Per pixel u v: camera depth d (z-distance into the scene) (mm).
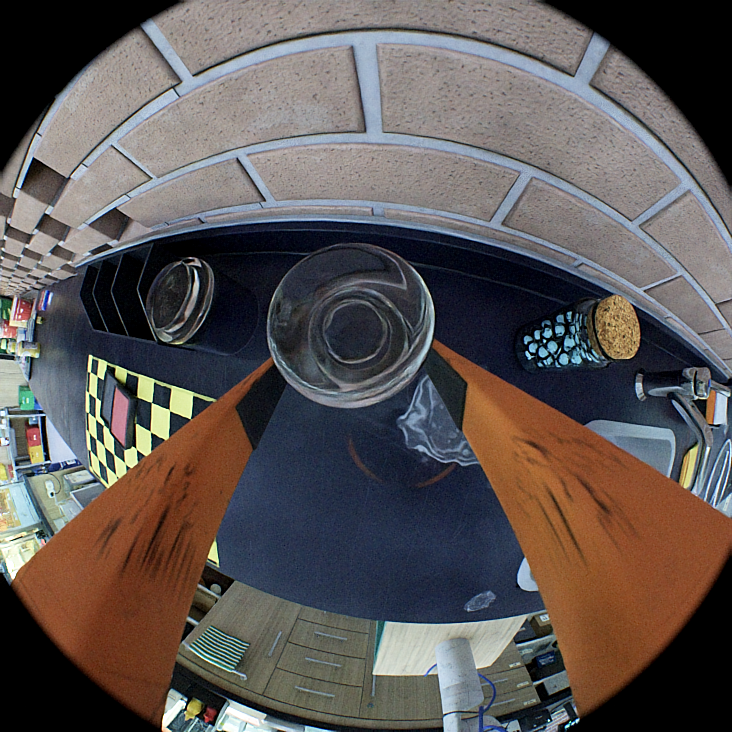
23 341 267
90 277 185
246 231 203
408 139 100
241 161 123
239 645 517
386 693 405
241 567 234
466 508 213
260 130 93
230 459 52
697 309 85
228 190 153
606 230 100
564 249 151
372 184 144
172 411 251
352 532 223
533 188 103
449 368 67
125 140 62
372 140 105
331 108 80
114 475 265
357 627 839
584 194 87
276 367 90
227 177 136
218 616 677
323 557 224
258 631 675
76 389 291
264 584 230
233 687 296
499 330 218
